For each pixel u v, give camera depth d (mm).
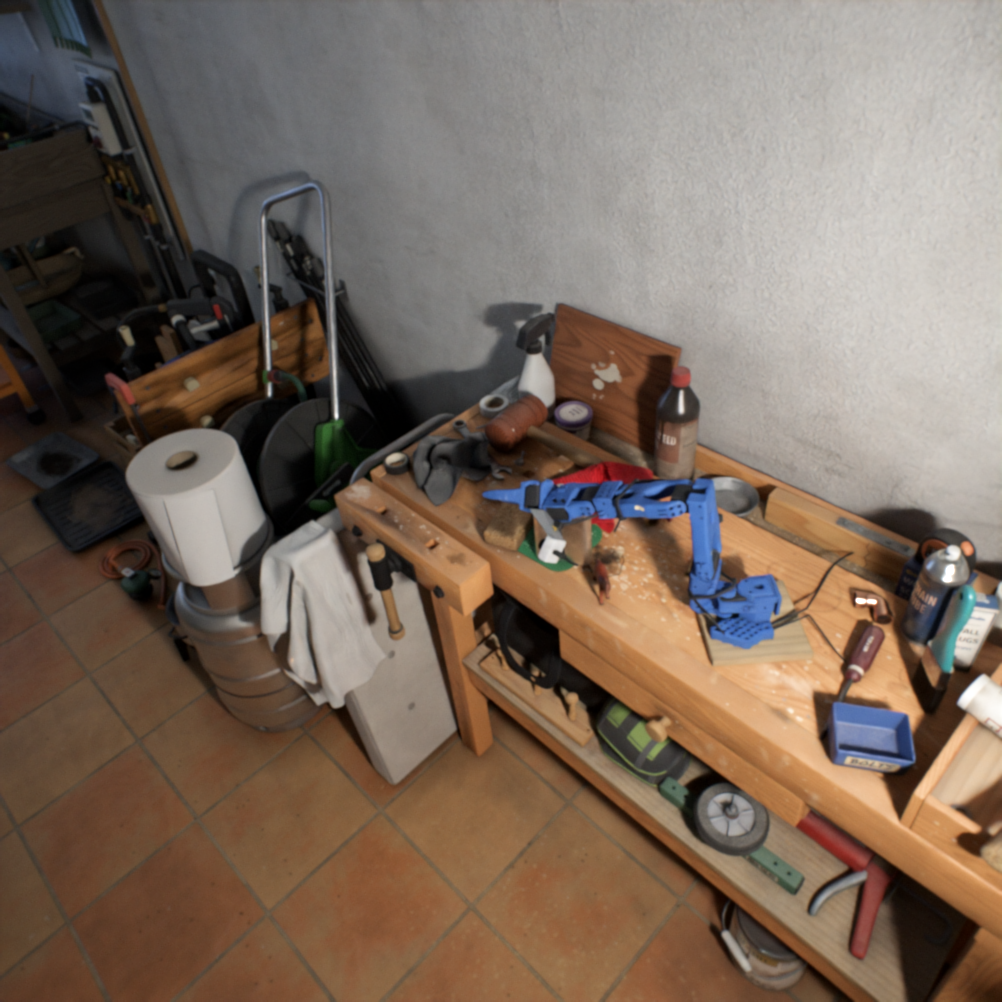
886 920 1333
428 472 1532
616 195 1429
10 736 2240
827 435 1378
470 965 1705
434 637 1933
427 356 2177
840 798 1041
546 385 1678
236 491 1713
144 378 2103
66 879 1924
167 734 2198
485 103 1545
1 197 2844
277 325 2308
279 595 1637
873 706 1109
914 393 1224
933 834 953
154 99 2554
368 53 1712
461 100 1588
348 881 1858
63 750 2190
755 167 1217
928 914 1335
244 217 2529
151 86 2522
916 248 1112
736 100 1185
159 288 3467
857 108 1073
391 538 1446
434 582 1409
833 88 1078
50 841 1999
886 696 1118
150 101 2581
